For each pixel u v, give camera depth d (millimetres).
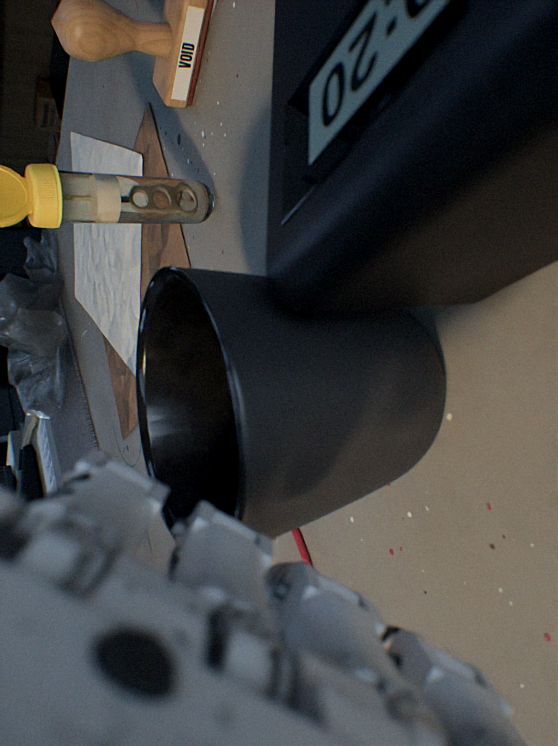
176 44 323
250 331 151
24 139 2708
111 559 66
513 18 81
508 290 174
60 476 952
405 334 185
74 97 607
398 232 115
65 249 728
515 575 183
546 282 163
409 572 226
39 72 2447
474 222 115
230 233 329
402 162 104
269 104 279
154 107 411
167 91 342
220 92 321
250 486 146
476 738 73
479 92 88
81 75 573
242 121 303
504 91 86
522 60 82
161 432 218
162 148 406
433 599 216
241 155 308
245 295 160
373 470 177
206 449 221
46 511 65
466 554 199
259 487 148
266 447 146
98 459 95
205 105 339
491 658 195
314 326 164
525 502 177
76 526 63
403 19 105
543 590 174
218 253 345
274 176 153
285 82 157
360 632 83
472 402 190
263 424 145
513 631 186
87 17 298
